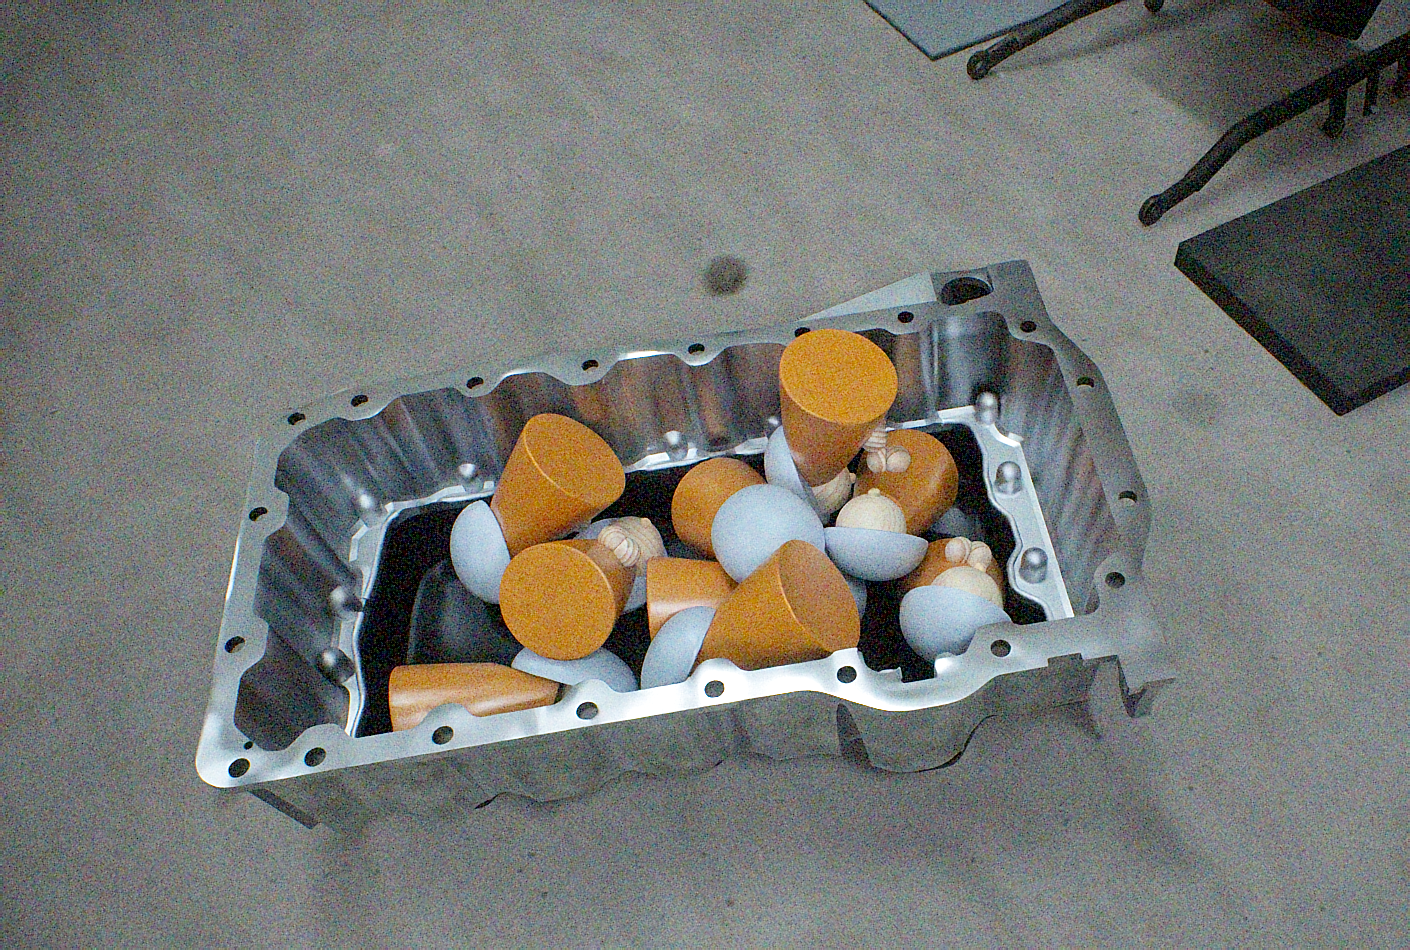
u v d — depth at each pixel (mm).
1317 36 951
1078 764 583
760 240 816
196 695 613
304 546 552
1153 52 942
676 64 942
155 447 713
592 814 571
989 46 950
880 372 555
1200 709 600
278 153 882
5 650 630
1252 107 897
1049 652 480
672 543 658
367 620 597
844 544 546
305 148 885
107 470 703
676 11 987
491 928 540
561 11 990
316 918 543
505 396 589
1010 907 542
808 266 800
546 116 904
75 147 890
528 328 769
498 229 827
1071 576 578
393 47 962
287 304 785
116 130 902
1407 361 712
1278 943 531
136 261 813
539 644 549
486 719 473
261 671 499
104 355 760
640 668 612
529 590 542
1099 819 566
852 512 548
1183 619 631
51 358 759
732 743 537
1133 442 704
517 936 537
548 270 801
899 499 579
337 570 582
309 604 564
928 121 893
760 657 512
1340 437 704
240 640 505
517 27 977
